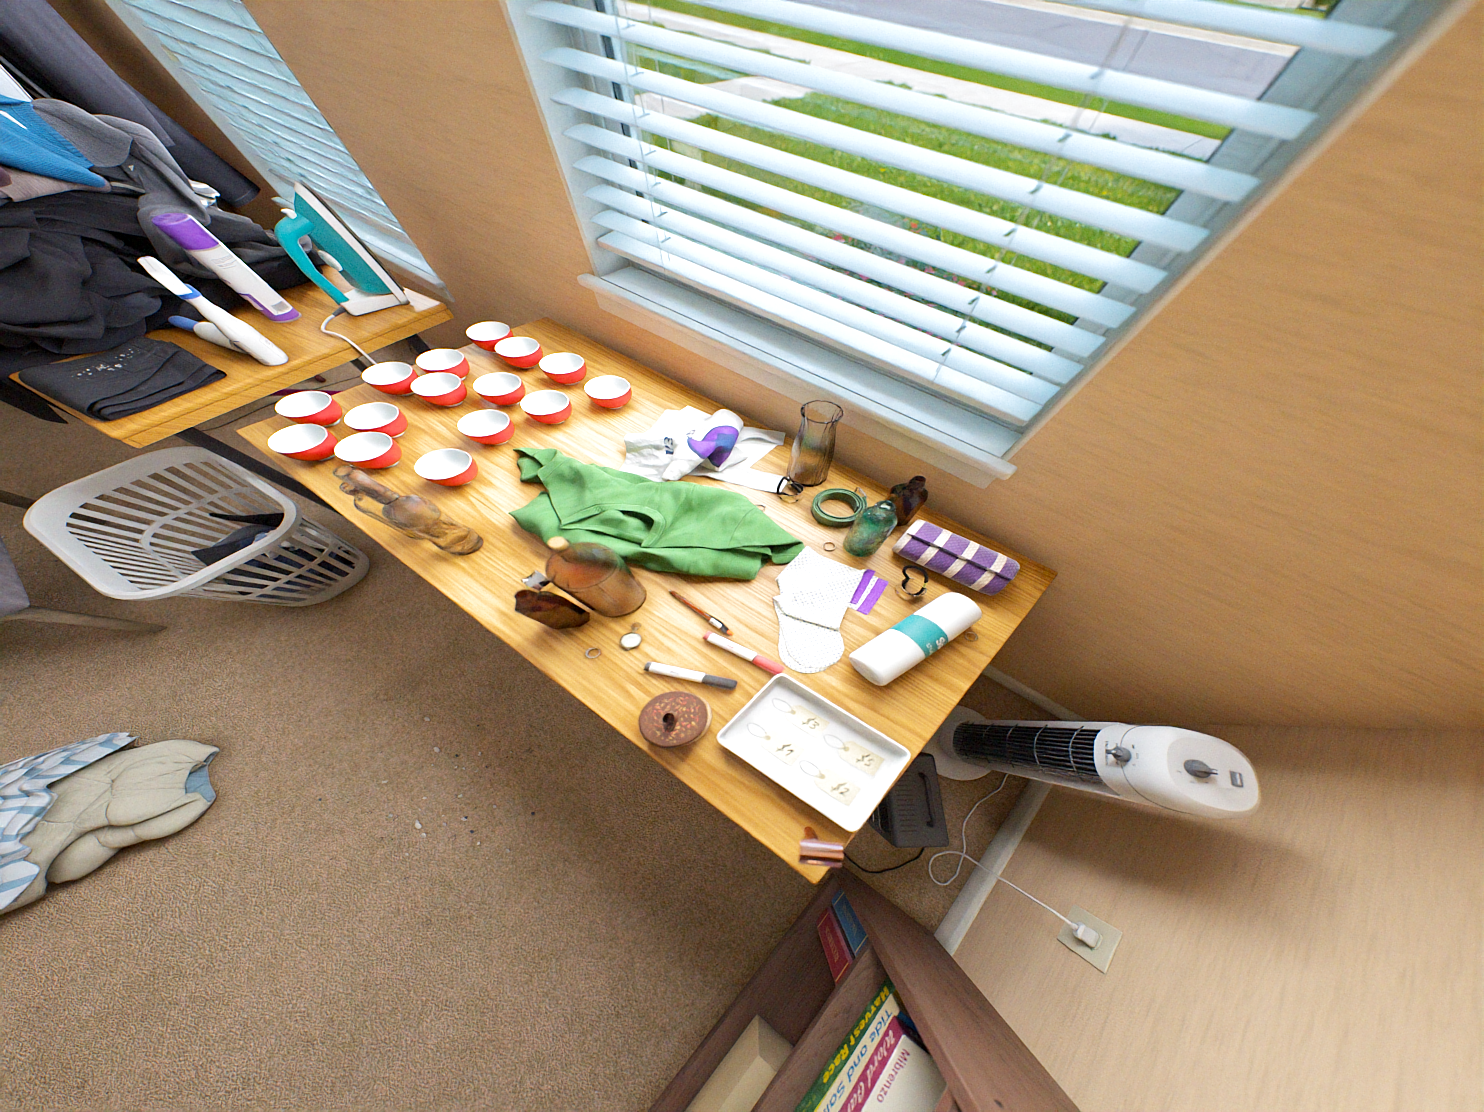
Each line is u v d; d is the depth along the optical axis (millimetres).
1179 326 430
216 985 940
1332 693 689
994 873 980
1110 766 651
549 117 659
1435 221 305
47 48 1117
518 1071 902
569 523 722
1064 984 747
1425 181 295
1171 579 688
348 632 1361
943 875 1124
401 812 1124
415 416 888
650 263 797
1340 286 352
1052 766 780
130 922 984
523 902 1044
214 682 1260
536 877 1071
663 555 695
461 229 1049
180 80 1281
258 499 1427
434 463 789
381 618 1391
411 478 804
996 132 406
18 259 807
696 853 1116
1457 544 445
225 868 1044
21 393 969
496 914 1030
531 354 939
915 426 710
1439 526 441
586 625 675
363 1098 870
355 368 2006
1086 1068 631
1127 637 866
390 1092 876
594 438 886
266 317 1058
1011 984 820
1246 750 833
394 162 980
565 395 873
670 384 990
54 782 1009
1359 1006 487
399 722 1235
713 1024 955
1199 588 671
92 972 939
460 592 691
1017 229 451
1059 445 610
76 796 990
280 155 1395
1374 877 560
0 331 888
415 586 1456
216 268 922
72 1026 897
